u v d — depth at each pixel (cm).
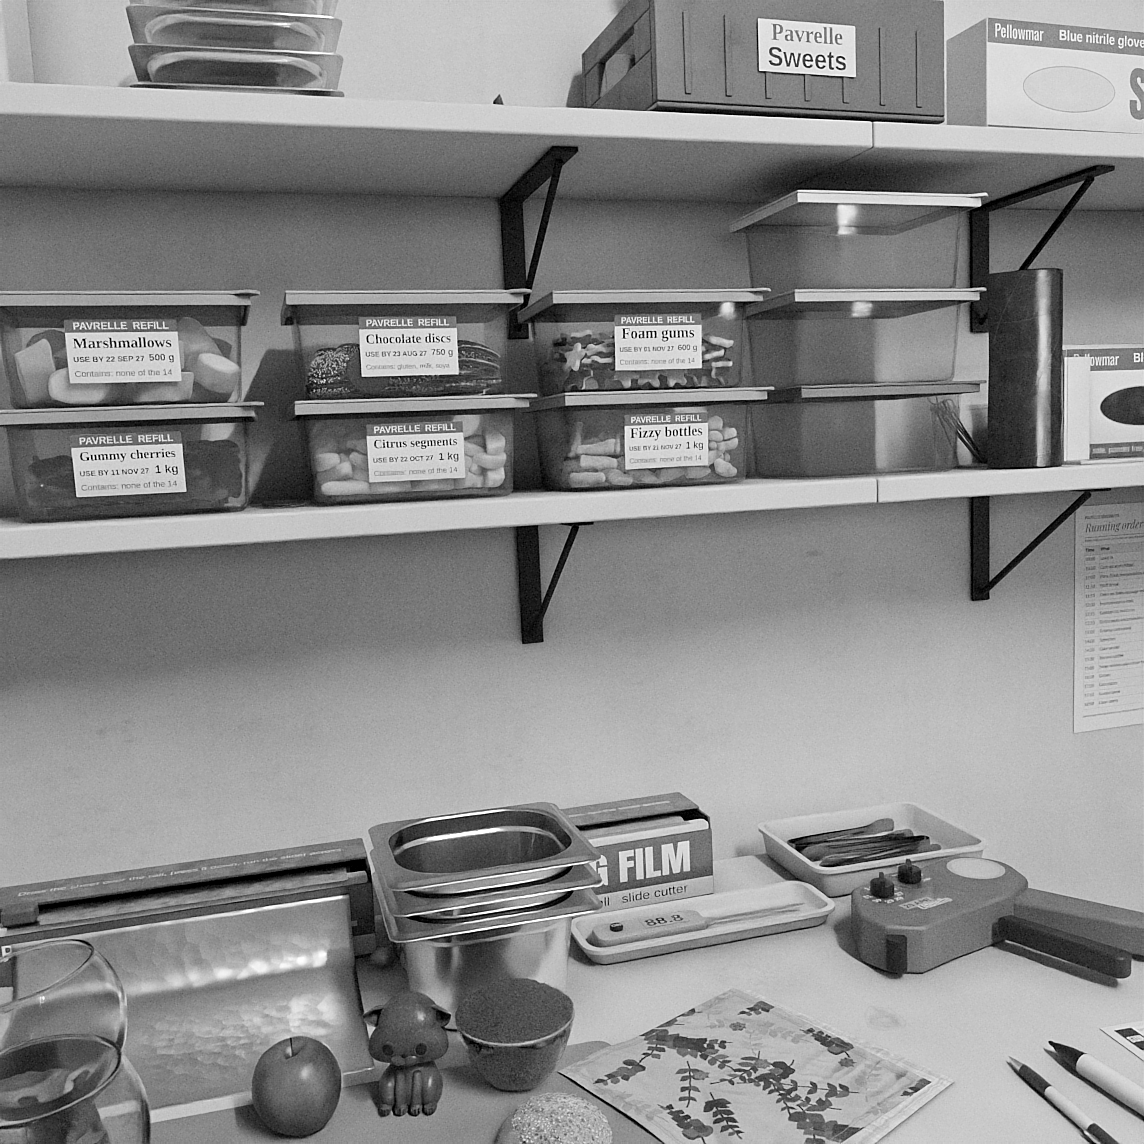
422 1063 79.5
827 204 109.8
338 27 92.9
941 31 105.1
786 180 113.5
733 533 127.5
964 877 106.0
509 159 100.5
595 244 119.5
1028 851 144.0
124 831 111.3
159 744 111.5
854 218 117.5
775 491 102.6
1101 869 147.8
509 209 115.8
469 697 120.3
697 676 127.9
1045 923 100.7
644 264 121.3
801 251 126.5
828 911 105.7
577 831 96.1
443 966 88.7
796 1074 81.5
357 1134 76.5
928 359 132.6
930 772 138.5
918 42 104.3
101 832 110.7
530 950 90.1
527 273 117.6
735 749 130.3
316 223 111.0
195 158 95.6
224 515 89.2
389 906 87.0
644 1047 86.0
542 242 106.5
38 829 109.0
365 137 91.6
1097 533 142.1
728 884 117.9
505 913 89.1
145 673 110.4
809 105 101.7
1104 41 114.4
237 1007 95.9
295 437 112.4
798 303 114.1
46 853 109.4
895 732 136.4
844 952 101.2
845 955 100.6
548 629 122.2
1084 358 118.7
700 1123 76.1
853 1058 83.2
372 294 93.9
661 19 96.6
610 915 106.9
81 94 82.9
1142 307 140.9
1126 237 139.1
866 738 135.3
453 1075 83.2
